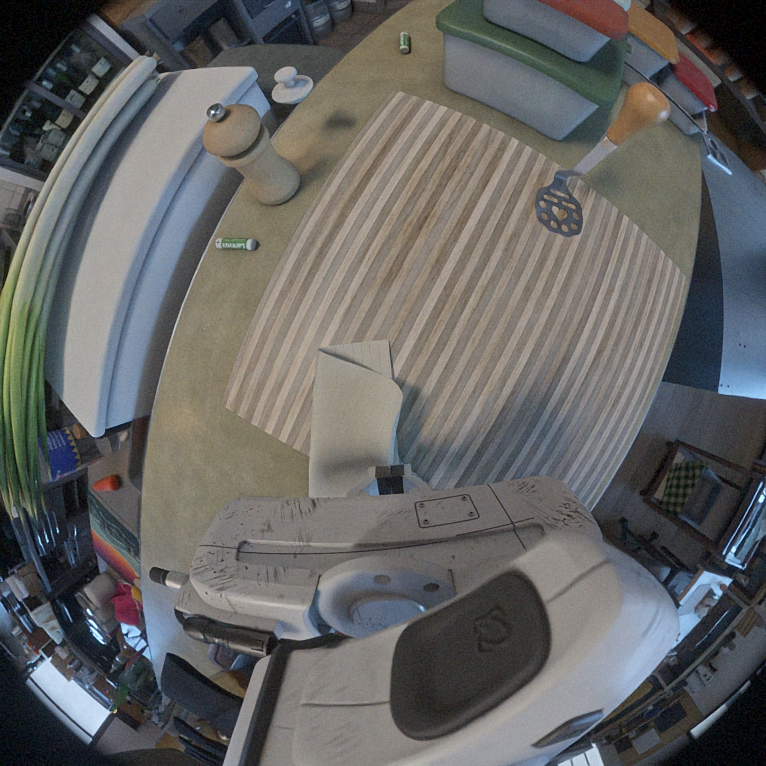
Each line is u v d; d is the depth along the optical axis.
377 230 0.228
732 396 1.151
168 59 0.468
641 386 0.233
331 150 0.219
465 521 0.122
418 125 0.211
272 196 0.211
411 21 0.183
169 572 0.101
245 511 0.139
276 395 0.251
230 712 0.166
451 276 0.231
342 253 0.232
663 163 0.192
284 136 0.218
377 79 0.204
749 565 0.867
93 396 0.207
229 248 0.230
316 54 0.271
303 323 0.242
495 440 0.247
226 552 0.108
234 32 0.600
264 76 0.280
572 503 0.112
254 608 0.085
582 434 0.243
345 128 0.215
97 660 0.931
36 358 0.183
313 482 0.243
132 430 0.447
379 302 0.236
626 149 0.196
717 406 1.171
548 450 0.246
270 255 0.236
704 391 1.167
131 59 0.360
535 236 0.221
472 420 0.246
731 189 0.353
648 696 0.963
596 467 0.246
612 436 0.241
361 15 0.932
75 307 0.195
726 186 0.355
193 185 0.207
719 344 0.445
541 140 0.206
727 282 0.408
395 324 0.238
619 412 0.238
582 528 0.093
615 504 1.289
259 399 0.252
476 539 0.113
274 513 0.138
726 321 0.423
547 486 0.134
